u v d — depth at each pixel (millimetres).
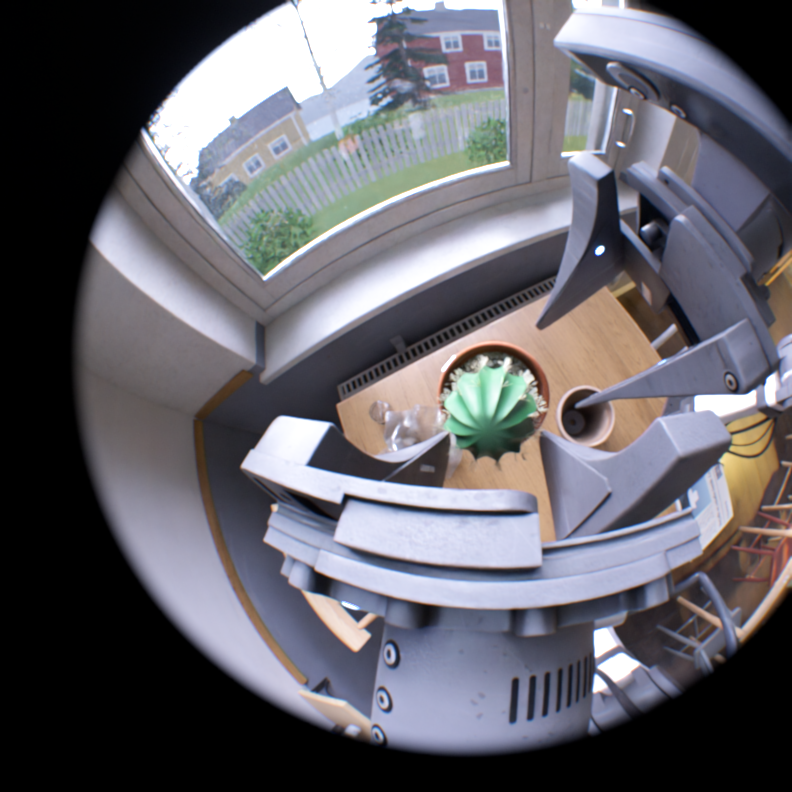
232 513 400
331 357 626
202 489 332
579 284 133
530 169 560
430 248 578
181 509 222
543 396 185
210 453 435
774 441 780
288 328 541
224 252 323
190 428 389
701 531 304
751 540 531
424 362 569
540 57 230
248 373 465
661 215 80
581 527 69
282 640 194
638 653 422
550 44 192
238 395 504
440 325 775
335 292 562
